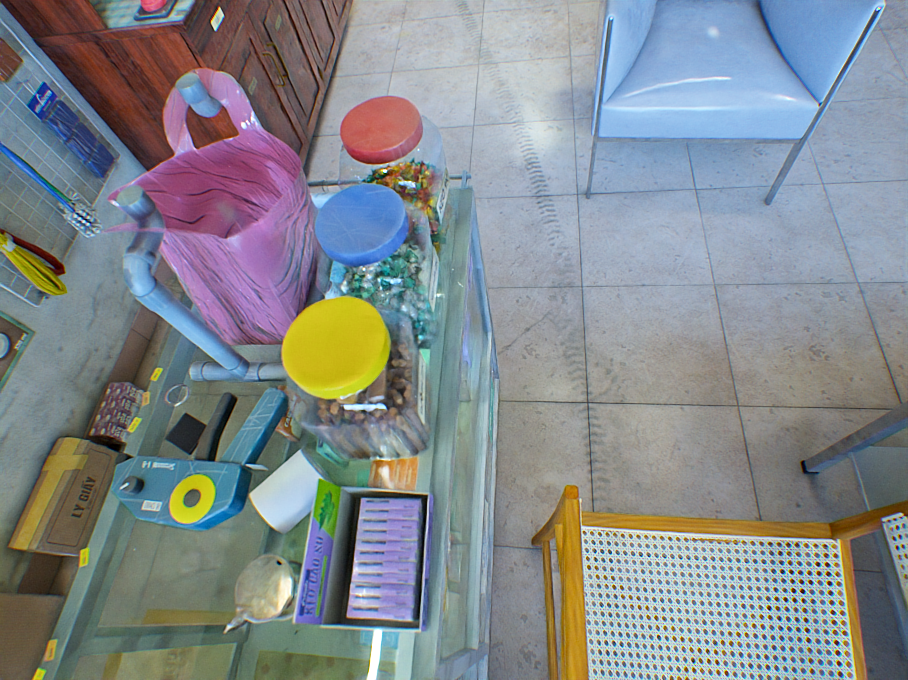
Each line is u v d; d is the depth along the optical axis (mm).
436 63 2615
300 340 540
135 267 553
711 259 1832
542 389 1687
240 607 562
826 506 1406
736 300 1741
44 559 1585
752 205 1918
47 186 1507
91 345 1758
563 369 1711
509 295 1881
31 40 1546
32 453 1552
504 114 2356
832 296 1698
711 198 1960
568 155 2175
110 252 1836
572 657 735
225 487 665
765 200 1916
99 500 1664
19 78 1511
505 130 2304
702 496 1463
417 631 562
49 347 1606
